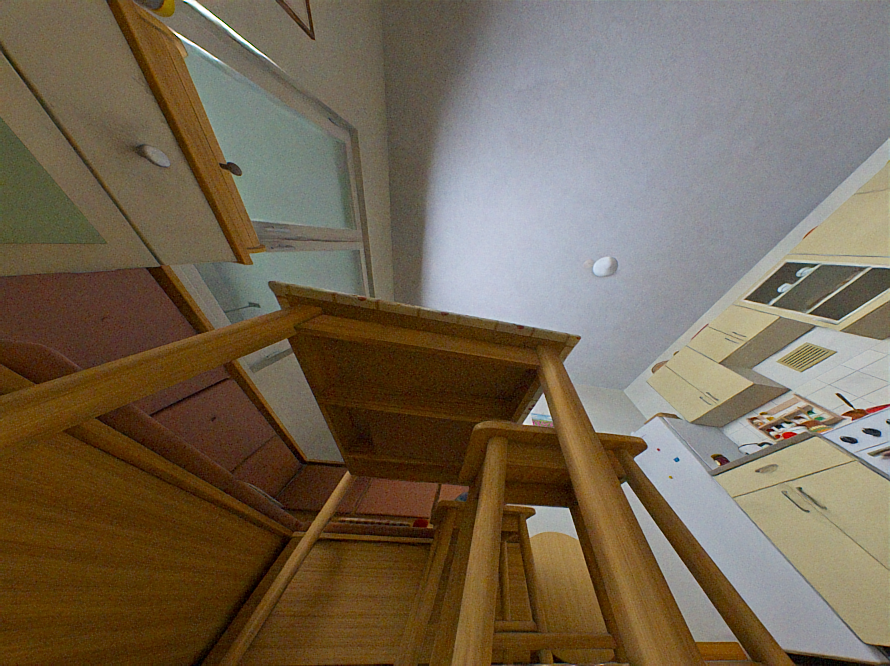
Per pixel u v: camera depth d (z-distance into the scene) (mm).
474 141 1483
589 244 1902
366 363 629
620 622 170
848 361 1367
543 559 1215
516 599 845
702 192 1651
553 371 457
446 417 644
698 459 1511
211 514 559
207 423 790
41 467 304
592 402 2785
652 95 1338
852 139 1452
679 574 1318
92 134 309
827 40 1199
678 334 2529
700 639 1091
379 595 785
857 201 1290
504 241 1896
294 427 1345
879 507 843
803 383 1528
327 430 1700
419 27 1189
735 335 1718
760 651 200
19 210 275
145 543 441
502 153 1521
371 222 1557
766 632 209
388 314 519
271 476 1159
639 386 2945
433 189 1661
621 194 1665
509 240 1890
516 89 1329
